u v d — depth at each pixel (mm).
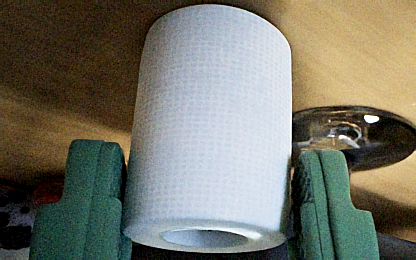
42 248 108
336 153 139
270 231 133
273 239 142
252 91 135
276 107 140
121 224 132
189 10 139
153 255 393
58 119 208
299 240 143
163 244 149
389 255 338
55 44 158
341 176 134
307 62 168
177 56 135
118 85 182
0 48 161
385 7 141
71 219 113
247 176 127
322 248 121
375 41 157
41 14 145
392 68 171
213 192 122
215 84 132
